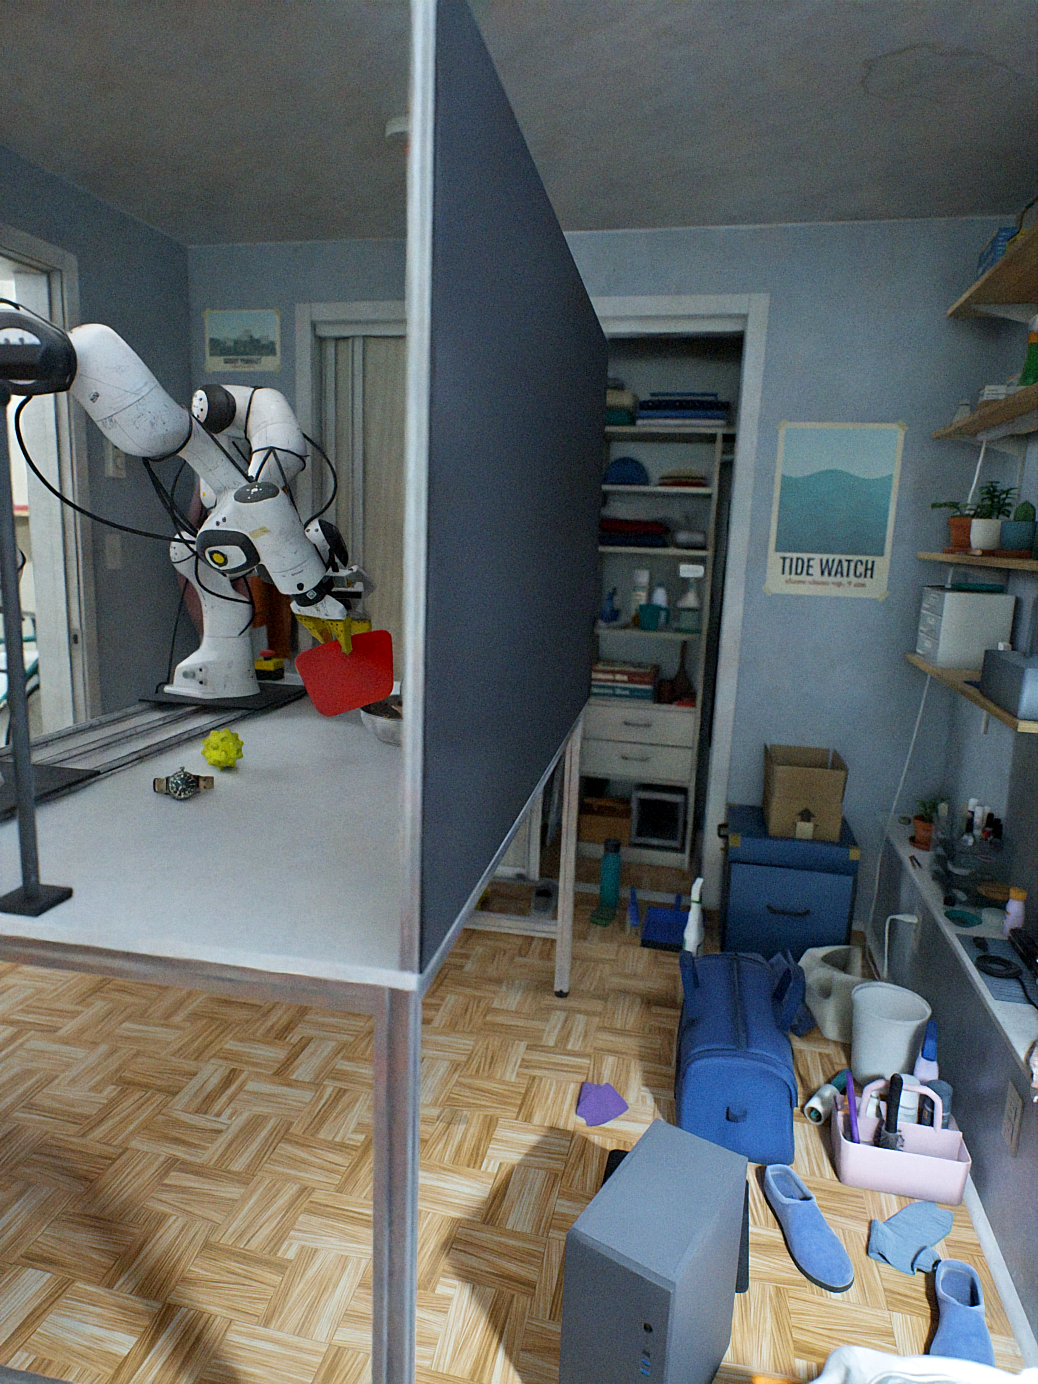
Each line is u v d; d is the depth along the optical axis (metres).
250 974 0.906
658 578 3.685
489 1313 1.473
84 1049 2.156
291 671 3.315
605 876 3.050
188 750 1.650
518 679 1.257
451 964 2.643
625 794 3.881
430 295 0.740
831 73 1.808
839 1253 1.565
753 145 2.153
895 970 2.578
